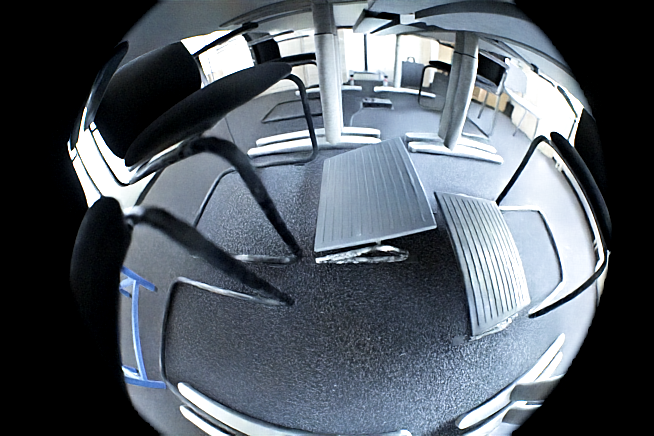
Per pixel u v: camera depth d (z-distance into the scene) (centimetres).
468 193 60.2
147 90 18.5
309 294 43.6
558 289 22.2
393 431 17.5
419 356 30.9
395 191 45.8
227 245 54.0
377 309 40.0
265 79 23.4
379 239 40.9
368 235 42.3
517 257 33.0
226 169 82.2
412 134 81.2
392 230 40.2
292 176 72.0
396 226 40.3
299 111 120.7
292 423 20.9
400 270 45.5
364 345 34.7
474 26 12.4
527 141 104.7
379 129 92.8
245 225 58.6
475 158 72.3
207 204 67.5
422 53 143.8
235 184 73.2
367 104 114.2
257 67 25.7
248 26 27.2
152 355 23.6
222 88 17.0
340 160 64.6
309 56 75.3
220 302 42.0
